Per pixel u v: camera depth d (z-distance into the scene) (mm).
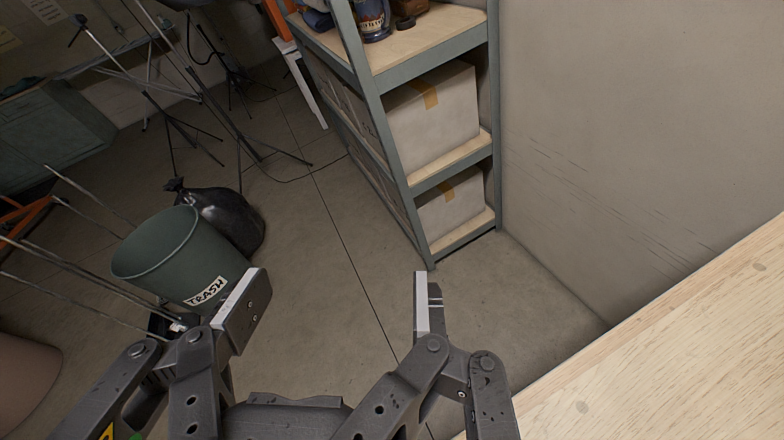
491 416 89
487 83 1034
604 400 306
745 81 457
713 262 361
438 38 805
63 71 3904
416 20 955
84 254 2466
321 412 92
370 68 796
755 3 410
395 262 1575
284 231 1977
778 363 289
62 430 89
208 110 4000
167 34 4121
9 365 1526
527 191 1151
